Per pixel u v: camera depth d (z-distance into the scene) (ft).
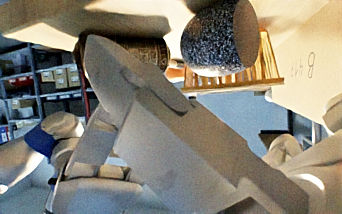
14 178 0.853
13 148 0.869
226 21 0.385
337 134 0.212
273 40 0.983
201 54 0.445
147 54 0.658
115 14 0.481
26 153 0.893
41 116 7.847
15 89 9.601
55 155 0.874
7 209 9.034
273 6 0.531
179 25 0.611
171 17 0.538
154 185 0.167
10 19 0.526
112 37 0.635
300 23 0.723
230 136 0.164
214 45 0.411
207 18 0.417
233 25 0.380
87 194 0.471
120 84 0.179
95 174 0.497
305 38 0.714
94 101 8.478
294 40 0.845
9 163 0.829
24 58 8.363
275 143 0.500
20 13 0.507
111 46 0.201
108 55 0.188
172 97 0.167
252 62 0.469
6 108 8.758
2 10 0.535
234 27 0.384
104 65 0.193
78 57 0.574
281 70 1.119
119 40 0.626
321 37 0.584
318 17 0.595
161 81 0.182
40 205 9.101
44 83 9.623
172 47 0.916
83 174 0.476
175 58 1.245
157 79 0.181
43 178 10.709
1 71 8.662
